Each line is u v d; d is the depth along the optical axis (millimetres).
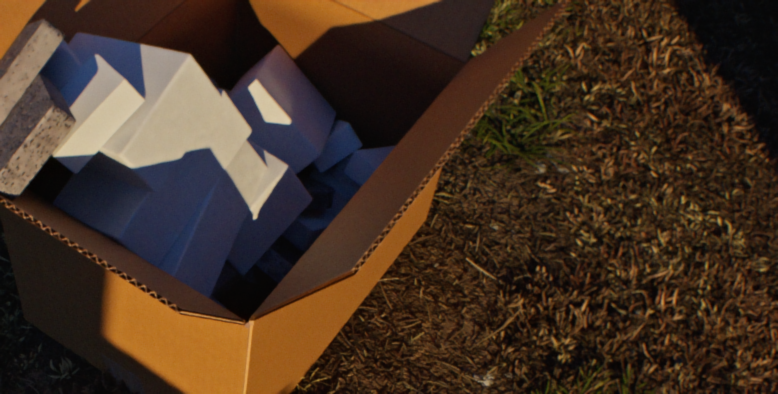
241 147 800
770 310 985
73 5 809
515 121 1127
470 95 729
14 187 647
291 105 904
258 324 729
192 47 958
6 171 640
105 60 757
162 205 754
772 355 956
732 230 1048
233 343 748
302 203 854
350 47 934
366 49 922
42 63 704
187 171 758
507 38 795
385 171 750
